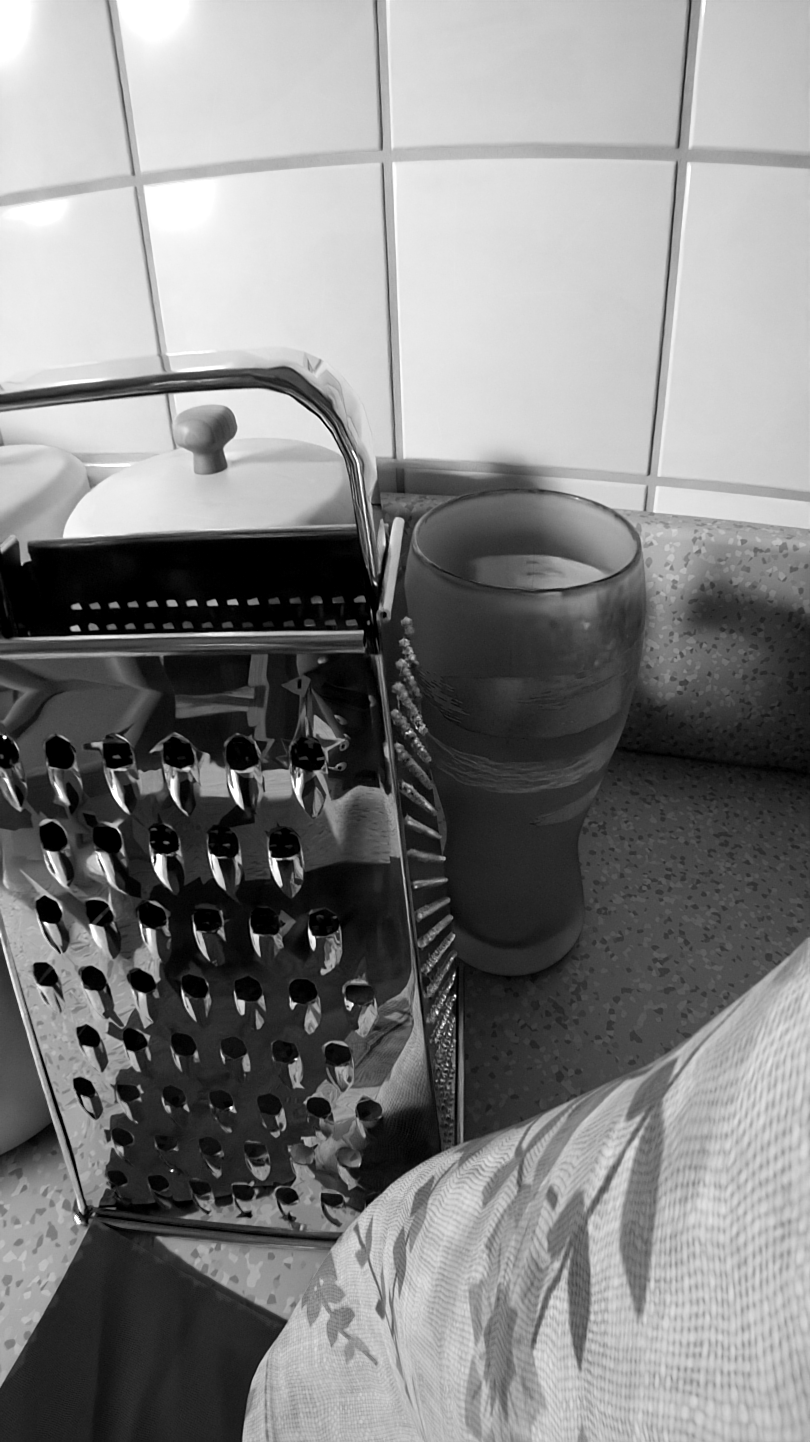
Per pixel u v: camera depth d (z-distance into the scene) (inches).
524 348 11.21
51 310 12.52
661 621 12.13
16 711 5.14
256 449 10.22
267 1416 6.16
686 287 10.18
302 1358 6.23
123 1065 6.58
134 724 5.12
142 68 10.13
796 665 11.92
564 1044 9.34
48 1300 7.08
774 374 10.48
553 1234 2.69
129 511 8.86
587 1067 9.08
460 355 11.49
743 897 10.99
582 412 11.51
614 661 7.47
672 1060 2.47
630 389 11.14
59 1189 7.99
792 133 8.82
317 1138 6.81
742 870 11.40
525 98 9.38
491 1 8.84
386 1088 6.46
